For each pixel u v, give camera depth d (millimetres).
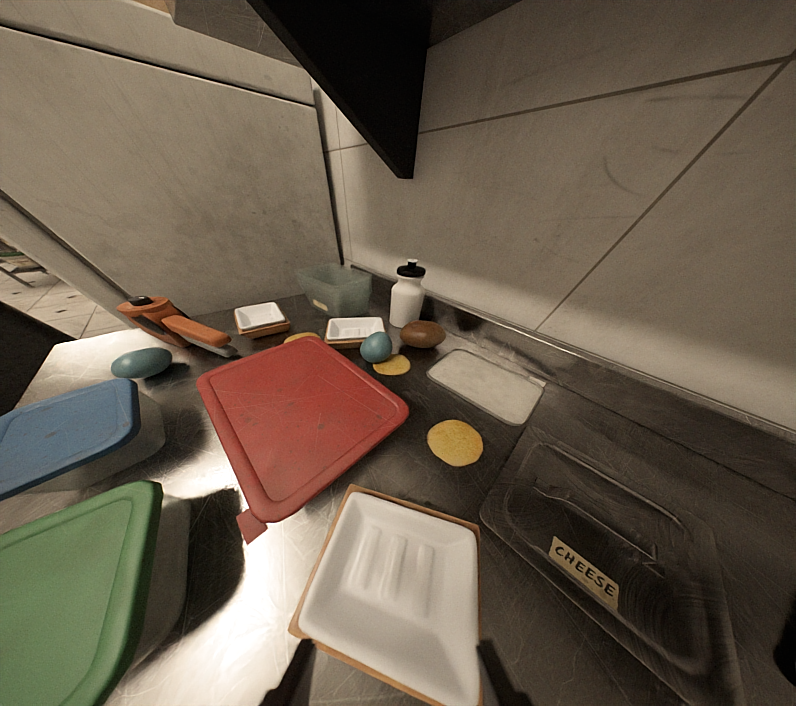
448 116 310
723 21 155
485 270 393
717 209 195
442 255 447
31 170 328
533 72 231
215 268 556
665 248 228
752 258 194
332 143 513
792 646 152
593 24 192
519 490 227
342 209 624
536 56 224
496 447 267
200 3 230
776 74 151
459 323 461
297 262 675
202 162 423
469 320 435
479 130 292
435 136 337
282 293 717
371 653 122
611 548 191
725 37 157
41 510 200
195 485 221
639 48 182
